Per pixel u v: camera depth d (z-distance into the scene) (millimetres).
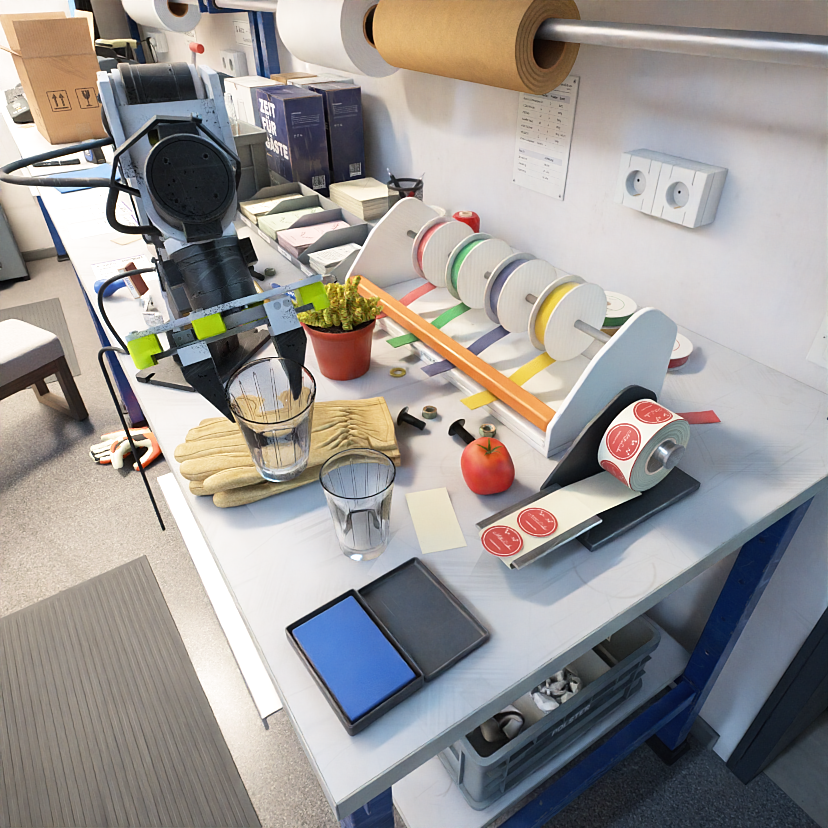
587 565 595
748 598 974
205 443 689
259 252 1274
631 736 1085
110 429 2272
